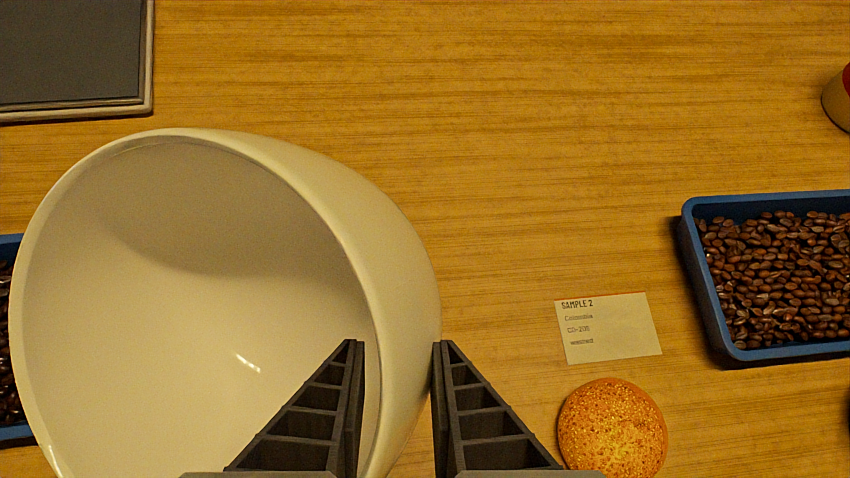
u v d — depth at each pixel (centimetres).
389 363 11.3
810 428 40.5
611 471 34.7
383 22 50.3
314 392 12.0
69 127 42.5
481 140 46.6
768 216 44.8
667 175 47.6
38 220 13.7
